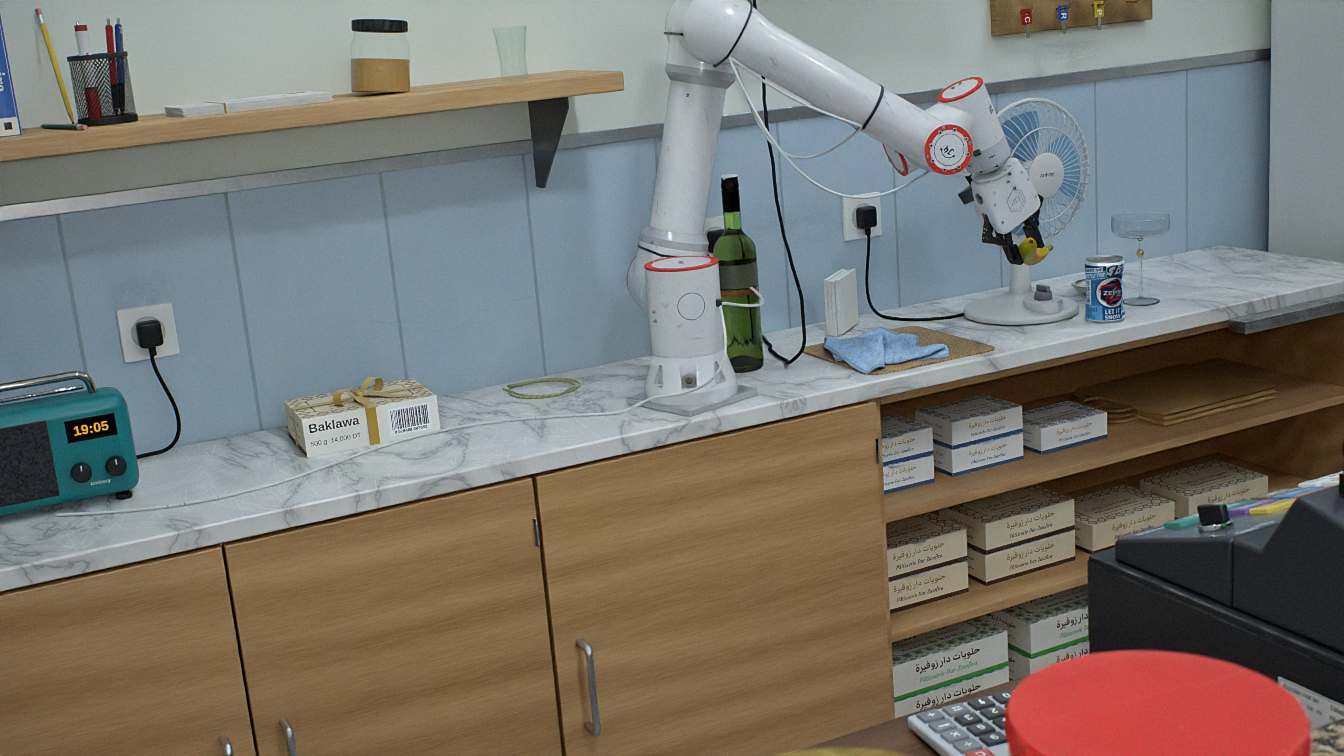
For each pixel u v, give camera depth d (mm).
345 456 2323
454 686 2265
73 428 2139
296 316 2505
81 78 2294
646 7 2676
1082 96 3138
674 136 2487
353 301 2542
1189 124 3280
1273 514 1343
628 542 2351
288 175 2452
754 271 2589
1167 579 1343
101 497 2219
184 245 2405
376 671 2206
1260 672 1250
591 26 2638
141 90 2334
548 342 2712
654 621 2398
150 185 2366
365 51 2474
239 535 2080
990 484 2723
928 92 2963
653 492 2354
